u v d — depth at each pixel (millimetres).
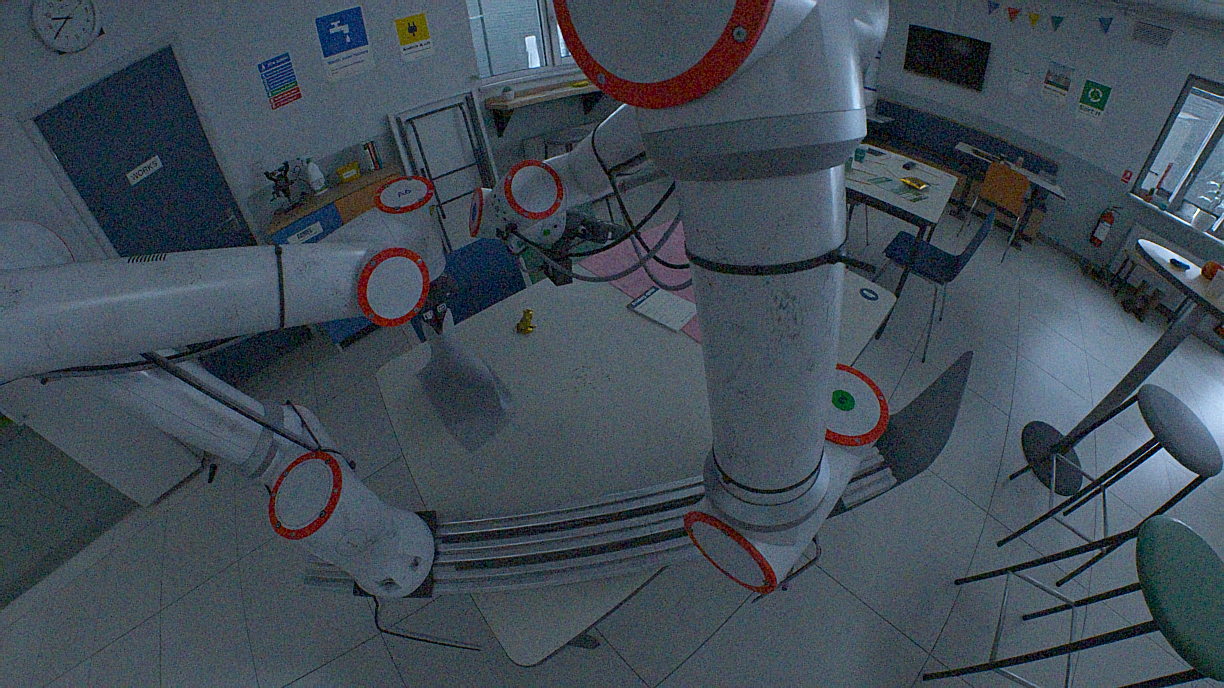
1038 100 1945
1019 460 1099
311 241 1605
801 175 138
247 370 1890
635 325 864
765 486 253
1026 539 855
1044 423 1174
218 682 640
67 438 695
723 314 193
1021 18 1628
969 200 2931
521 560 497
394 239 406
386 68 1657
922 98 3027
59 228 647
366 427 1605
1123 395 686
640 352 800
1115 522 715
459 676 851
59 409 650
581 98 2616
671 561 467
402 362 836
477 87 2090
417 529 467
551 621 433
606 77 145
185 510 1176
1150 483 733
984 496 1043
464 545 490
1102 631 481
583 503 535
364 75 1597
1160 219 1321
